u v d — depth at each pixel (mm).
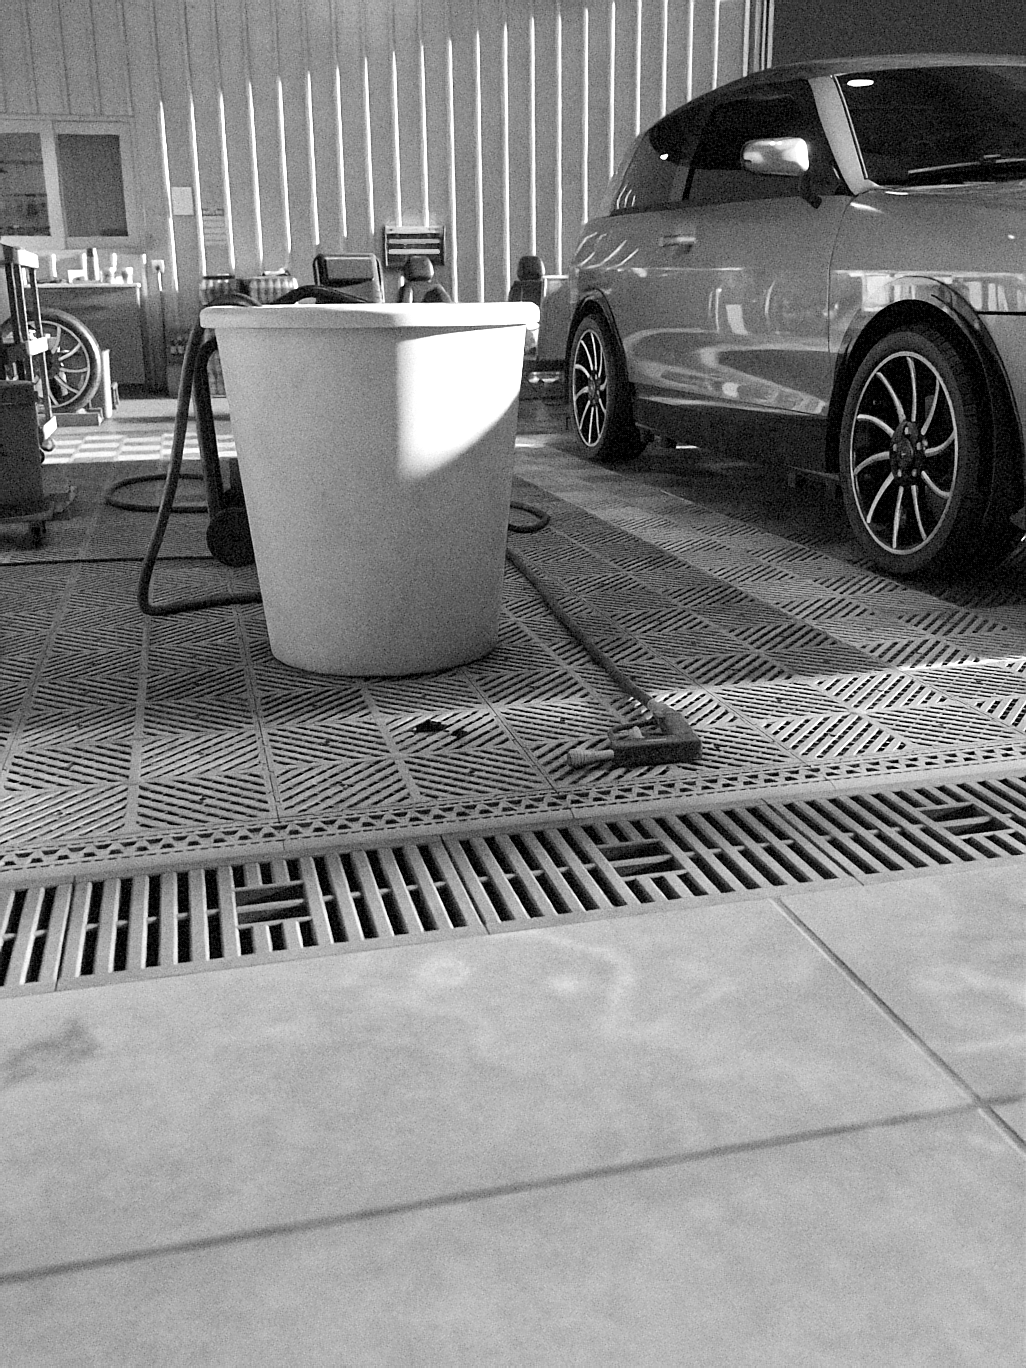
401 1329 895
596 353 5356
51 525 4137
